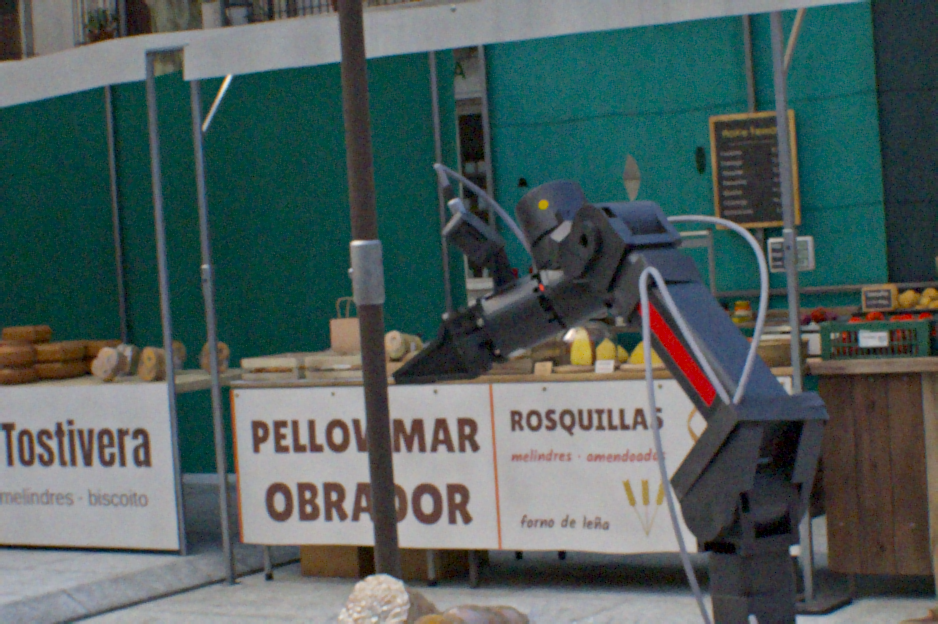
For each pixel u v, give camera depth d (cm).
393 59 1102.6
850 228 975.5
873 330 740.6
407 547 867.8
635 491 787.0
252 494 878.8
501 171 1067.8
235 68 860.5
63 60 902.6
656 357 797.0
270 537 875.0
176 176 1177.7
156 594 855.5
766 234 997.0
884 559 744.8
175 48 909.0
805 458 167.0
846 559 752.1
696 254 1016.1
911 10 954.6
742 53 997.1
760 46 992.2
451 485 828.8
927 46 951.9
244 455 879.8
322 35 837.3
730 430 162.4
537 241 186.1
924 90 954.3
